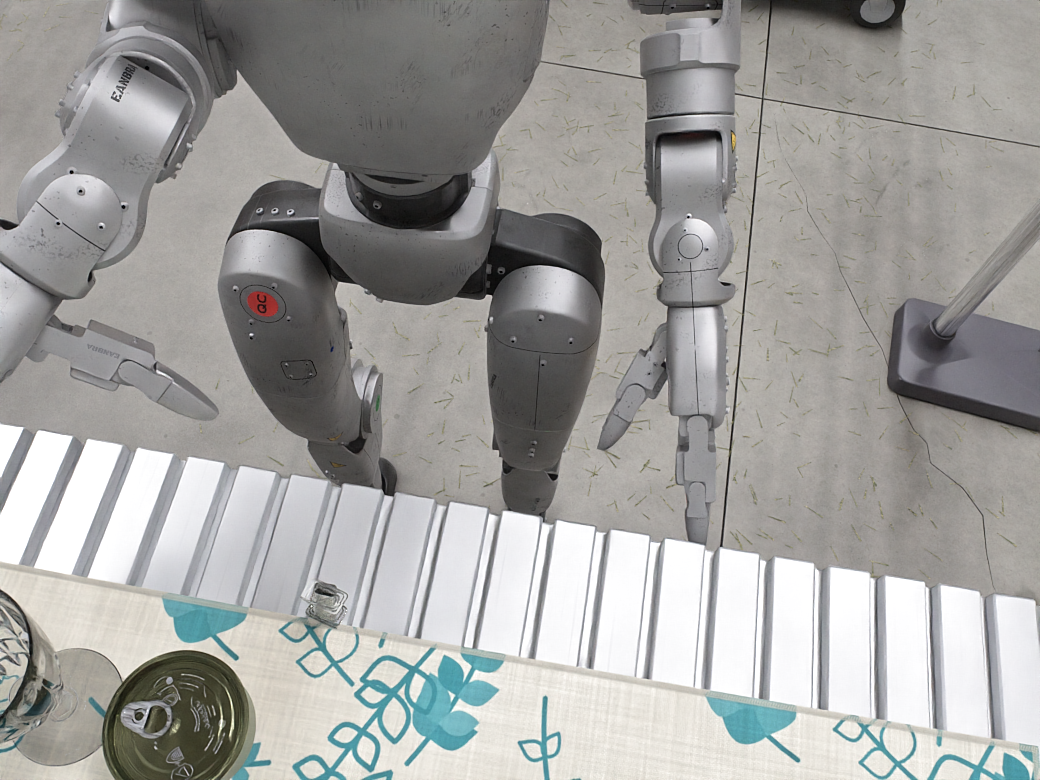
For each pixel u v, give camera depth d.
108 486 0.588
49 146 1.660
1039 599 1.314
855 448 1.419
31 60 1.761
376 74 0.488
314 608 0.537
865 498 1.380
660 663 0.545
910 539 1.352
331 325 0.769
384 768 0.512
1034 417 1.413
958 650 0.553
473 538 0.578
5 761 0.507
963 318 1.362
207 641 0.542
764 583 0.582
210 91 0.494
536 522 0.584
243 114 1.708
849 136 1.725
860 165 1.692
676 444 1.414
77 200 0.406
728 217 1.625
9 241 0.405
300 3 0.447
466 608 0.557
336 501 0.599
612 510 1.361
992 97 1.786
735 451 1.411
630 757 0.518
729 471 1.397
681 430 0.600
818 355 1.496
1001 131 1.744
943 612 0.564
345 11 0.447
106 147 0.408
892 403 1.458
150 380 0.455
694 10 0.569
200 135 1.681
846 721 0.531
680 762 0.518
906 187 1.670
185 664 0.502
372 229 0.651
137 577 0.572
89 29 1.804
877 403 1.458
